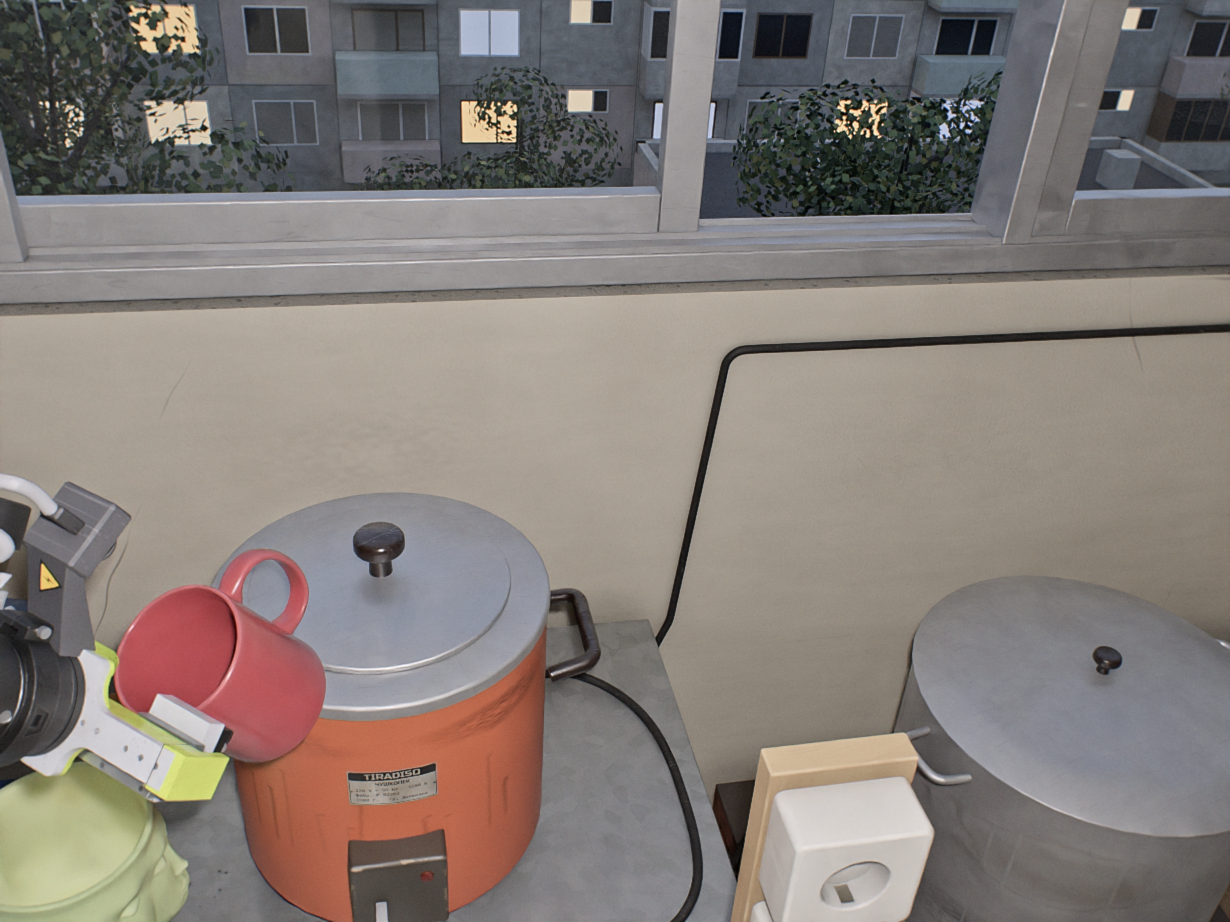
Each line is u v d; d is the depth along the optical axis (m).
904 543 1.298
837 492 1.238
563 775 1.063
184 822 0.997
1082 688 1.027
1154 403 1.256
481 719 0.808
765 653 1.351
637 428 1.143
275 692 0.663
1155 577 1.410
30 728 0.523
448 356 1.059
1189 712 1.015
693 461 1.178
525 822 0.929
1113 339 1.197
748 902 0.703
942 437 1.225
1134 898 0.968
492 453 1.126
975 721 1.004
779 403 1.160
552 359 1.082
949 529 1.300
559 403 1.109
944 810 1.035
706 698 1.373
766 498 1.223
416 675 0.782
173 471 1.069
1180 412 1.271
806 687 1.396
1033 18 1.057
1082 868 0.960
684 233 1.099
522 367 1.080
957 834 1.028
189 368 1.016
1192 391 1.257
